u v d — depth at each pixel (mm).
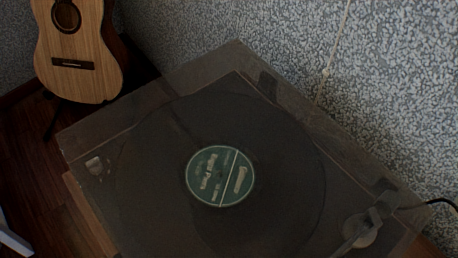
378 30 488
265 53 740
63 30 966
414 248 491
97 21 947
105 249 452
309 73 657
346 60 565
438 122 465
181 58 1110
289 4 613
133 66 1451
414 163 538
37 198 990
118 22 1442
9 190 982
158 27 1150
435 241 563
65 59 1018
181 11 957
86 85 1080
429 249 489
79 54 1013
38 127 1183
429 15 406
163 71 1311
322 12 559
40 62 1036
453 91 423
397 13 446
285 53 688
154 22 1161
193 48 1006
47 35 977
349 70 572
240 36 783
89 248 914
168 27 1086
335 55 583
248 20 730
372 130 590
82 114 1255
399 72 489
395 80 500
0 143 1101
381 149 590
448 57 408
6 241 715
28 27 1115
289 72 705
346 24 531
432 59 432
